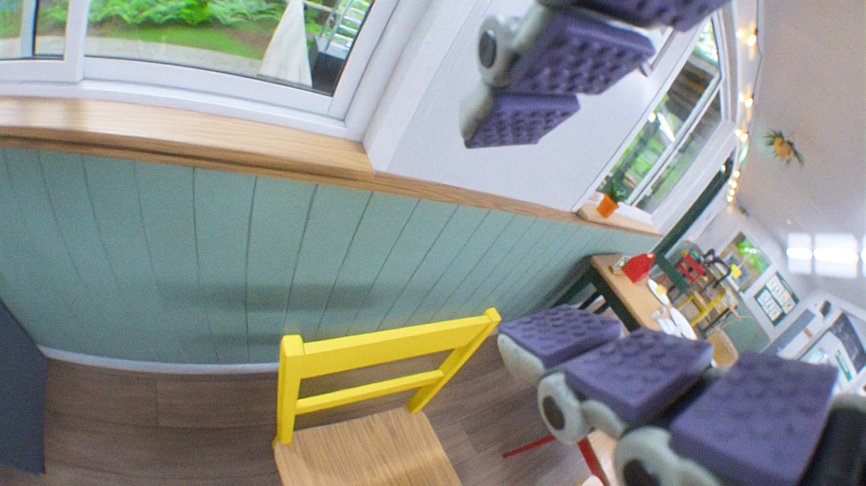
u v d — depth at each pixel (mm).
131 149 277
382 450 558
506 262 1050
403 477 522
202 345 649
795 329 2611
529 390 1463
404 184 590
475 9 397
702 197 3055
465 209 733
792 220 2347
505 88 57
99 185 267
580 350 53
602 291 1331
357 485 462
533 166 739
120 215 320
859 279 962
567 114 61
